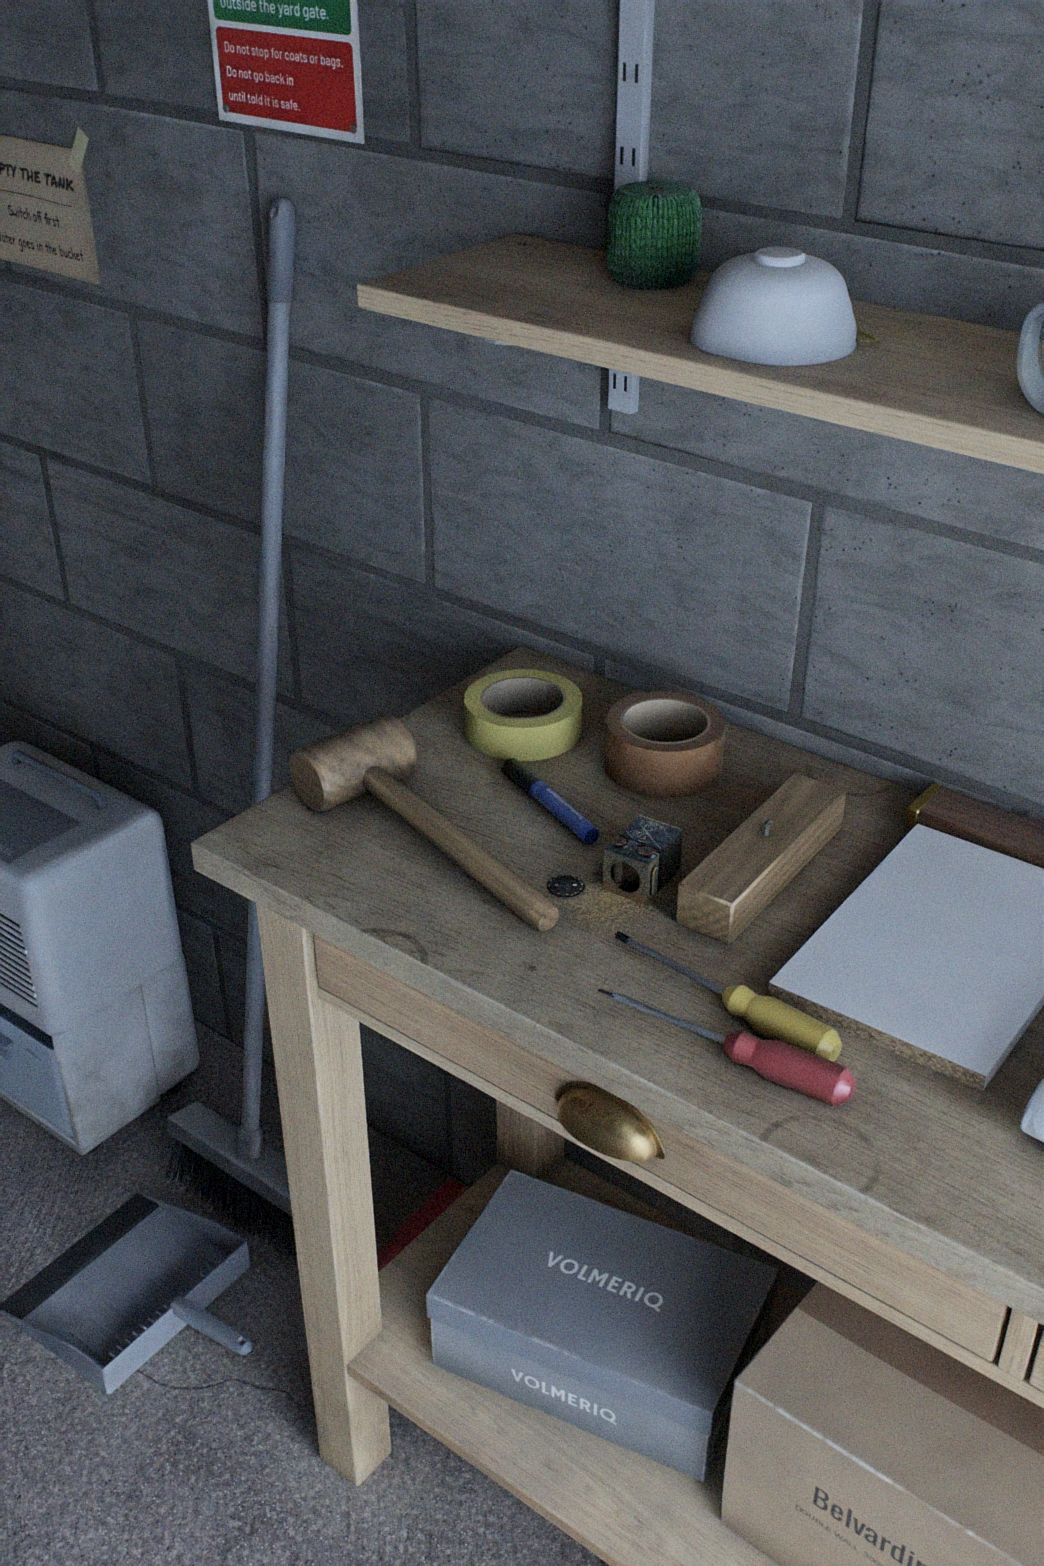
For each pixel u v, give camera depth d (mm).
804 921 1269
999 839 1327
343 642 1856
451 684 1769
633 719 1469
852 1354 1451
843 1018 1154
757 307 1104
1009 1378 1081
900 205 1207
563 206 1401
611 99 1323
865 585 1375
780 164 1254
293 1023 1457
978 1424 1389
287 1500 1810
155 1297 2045
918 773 1426
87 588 2150
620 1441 1613
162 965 2197
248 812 1403
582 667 1631
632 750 1405
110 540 2066
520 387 1521
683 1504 1564
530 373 1505
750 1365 1439
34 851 2016
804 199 1254
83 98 1734
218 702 2072
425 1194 2193
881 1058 1135
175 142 1671
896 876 1293
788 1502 1454
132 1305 2034
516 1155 1914
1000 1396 1412
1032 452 994
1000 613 1305
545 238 1428
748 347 1115
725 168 1285
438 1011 1318
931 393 1065
